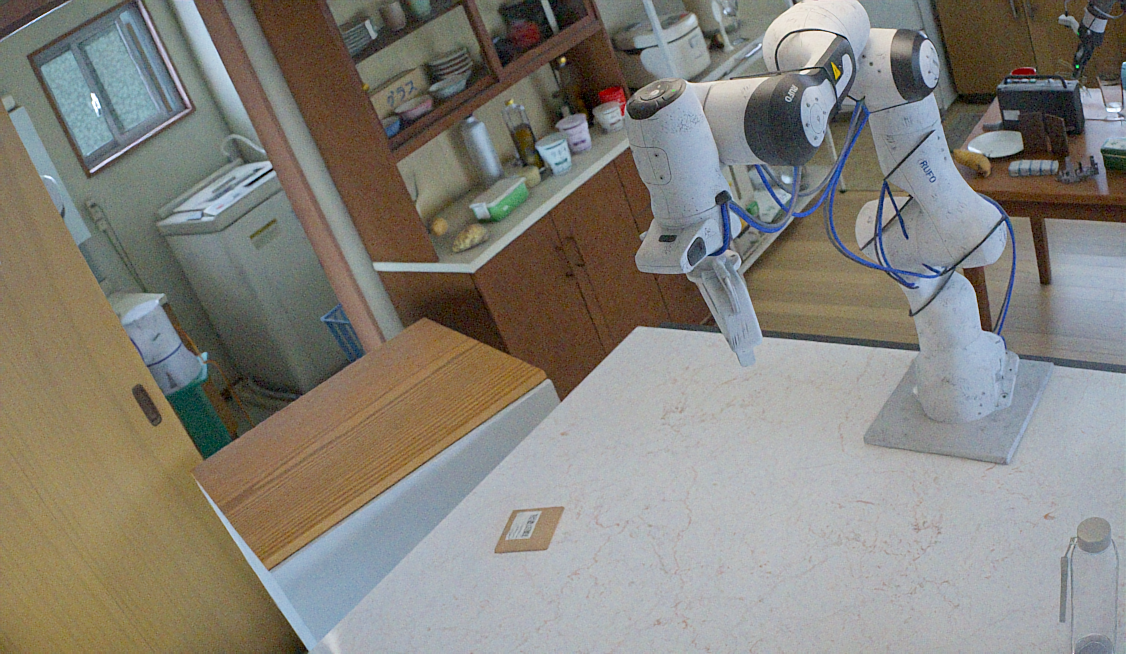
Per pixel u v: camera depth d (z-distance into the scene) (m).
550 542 1.893
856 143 4.837
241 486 2.505
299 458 2.513
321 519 2.250
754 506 1.770
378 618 1.890
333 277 3.255
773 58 1.258
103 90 4.378
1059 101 2.602
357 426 2.539
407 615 1.868
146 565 2.759
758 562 1.655
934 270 1.597
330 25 2.683
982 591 1.418
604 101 3.519
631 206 3.423
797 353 2.102
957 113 4.734
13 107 3.921
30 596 2.511
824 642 1.464
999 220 1.503
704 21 4.016
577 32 3.362
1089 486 1.489
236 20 2.805
